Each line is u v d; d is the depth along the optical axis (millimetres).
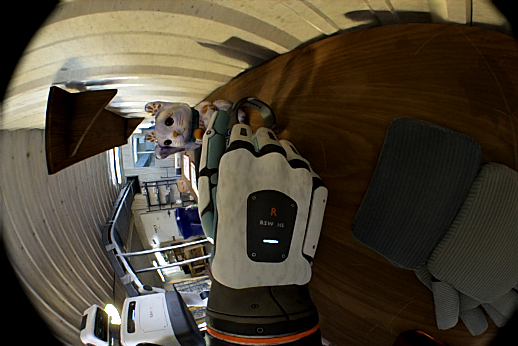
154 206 4336
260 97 240
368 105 119
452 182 58
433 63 62
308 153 179
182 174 1056
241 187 82
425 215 73
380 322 98
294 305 54
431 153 69
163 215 4487
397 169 89
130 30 85
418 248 74
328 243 165
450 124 67
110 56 118
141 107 615
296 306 53
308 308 54
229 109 174
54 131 106
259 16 120
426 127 69
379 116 113
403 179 86
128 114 746
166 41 146
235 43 187
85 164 1223
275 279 68
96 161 1597
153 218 4254
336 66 134
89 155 312
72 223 705
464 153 50
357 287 132
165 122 195
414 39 65
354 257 138
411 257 77
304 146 182
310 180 103
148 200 4065
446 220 60
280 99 205
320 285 173
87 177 1273
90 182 1361
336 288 153
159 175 4294
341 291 147
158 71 234
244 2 93
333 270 158
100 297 617
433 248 65
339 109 142
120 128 695
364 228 109
